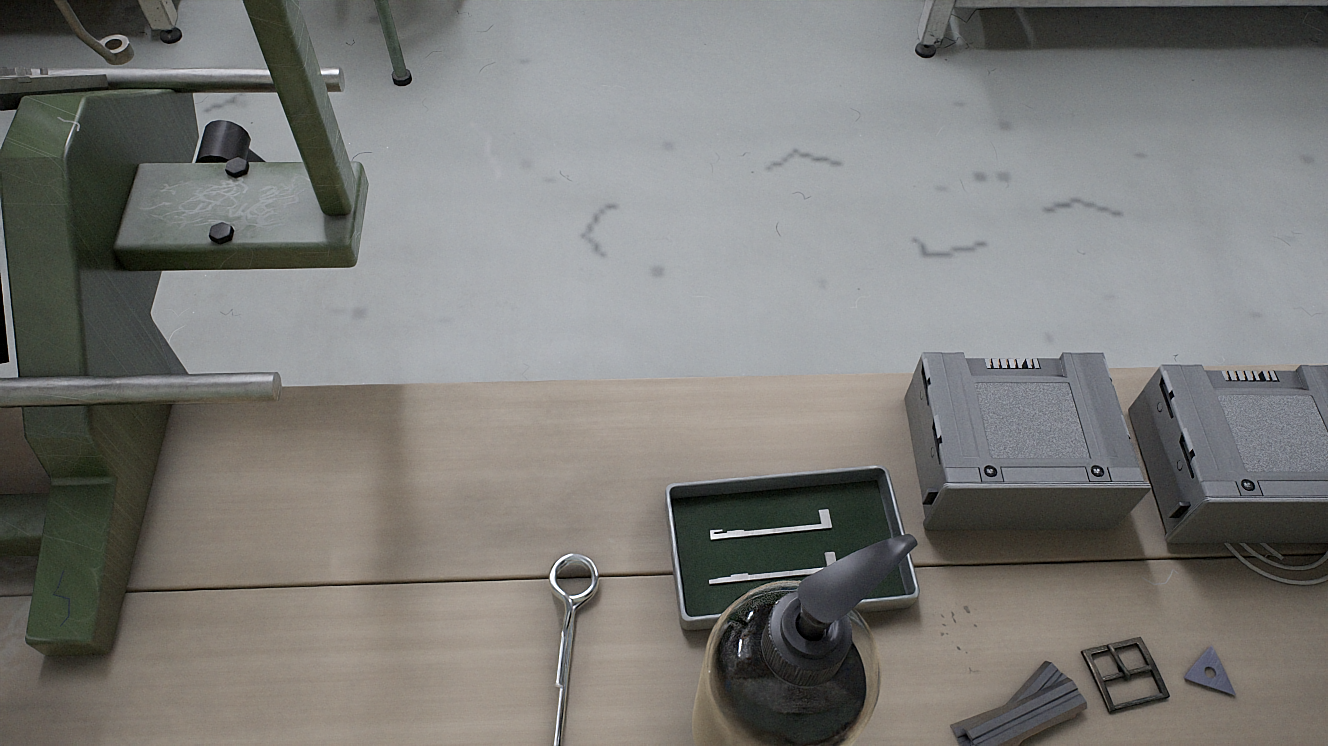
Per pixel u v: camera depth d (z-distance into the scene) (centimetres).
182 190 52.4
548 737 48.1
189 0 190.6
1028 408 53.3
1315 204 171.6
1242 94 185.7
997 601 52.4
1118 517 53.4
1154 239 166.3
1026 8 196.9
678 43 188.4
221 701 48.5
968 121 179.7
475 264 159.2
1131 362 153.1
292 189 52.7
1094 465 51.5
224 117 174.6
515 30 188.9
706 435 57.1
